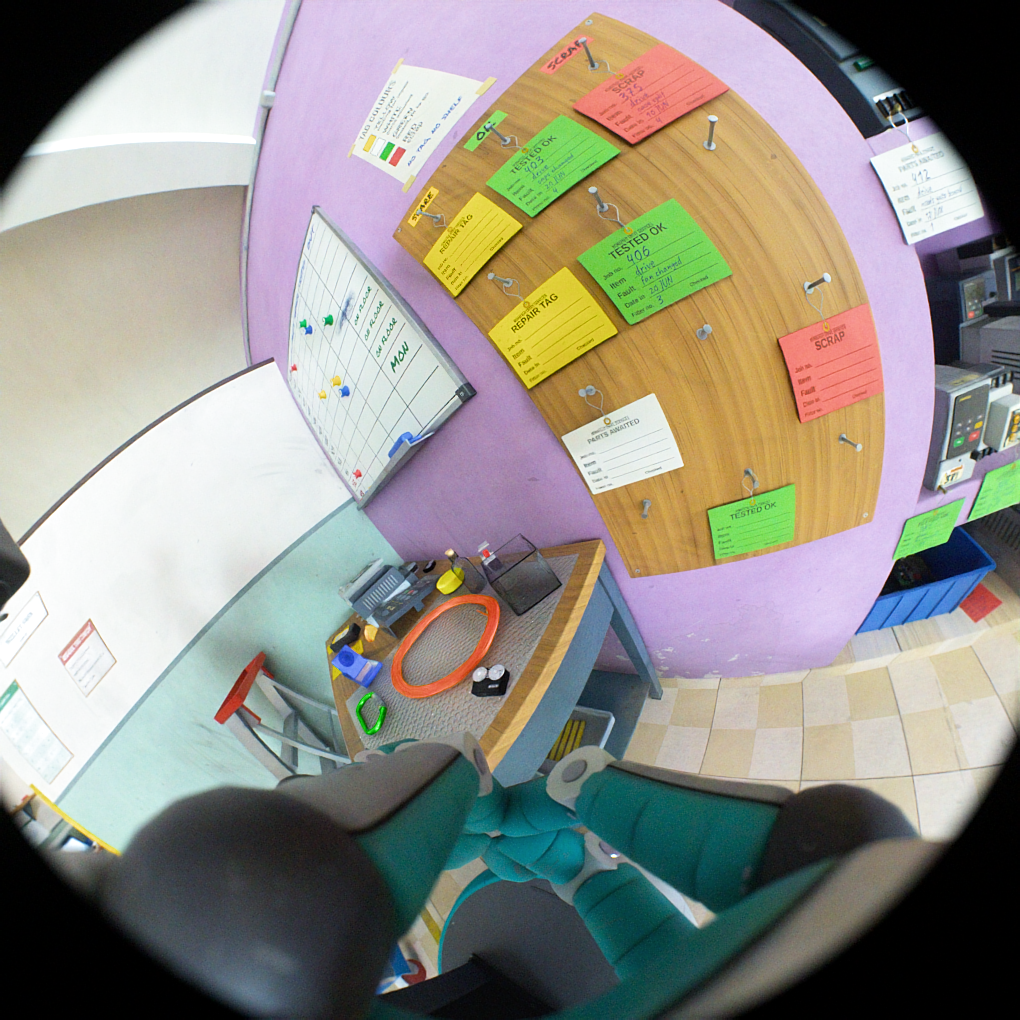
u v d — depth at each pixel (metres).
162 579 0.309
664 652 0.453
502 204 0.141
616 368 0.215
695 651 0.386
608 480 0.291
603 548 0.362
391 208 0.190
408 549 0.944
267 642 0.574
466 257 0.203
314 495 0.888
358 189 0.165
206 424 0.551
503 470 0.420
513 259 0.189
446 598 0.510
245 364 1.417
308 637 0.701
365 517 1.024
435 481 0.553
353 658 0.384
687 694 0.459
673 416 0.206
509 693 0.213
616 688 0.531
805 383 0.082
